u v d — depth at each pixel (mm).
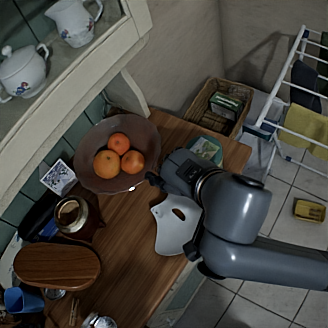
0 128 413
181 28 1051
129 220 653
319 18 938
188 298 1130
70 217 635
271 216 1417
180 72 1191
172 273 563
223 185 305
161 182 472
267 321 1129
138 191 689
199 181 372
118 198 691
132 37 451
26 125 347
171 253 566
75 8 411
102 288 576
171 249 580
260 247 306
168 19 955
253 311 1177
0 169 334
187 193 411
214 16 1236
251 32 1253
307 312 1092
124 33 430
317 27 983
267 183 1523
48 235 659
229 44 1416
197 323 1212
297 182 1477
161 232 616
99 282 585
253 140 1409
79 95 409
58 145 734
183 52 1142
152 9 857
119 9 464
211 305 1248
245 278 307
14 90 393
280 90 1464
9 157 341
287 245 339
